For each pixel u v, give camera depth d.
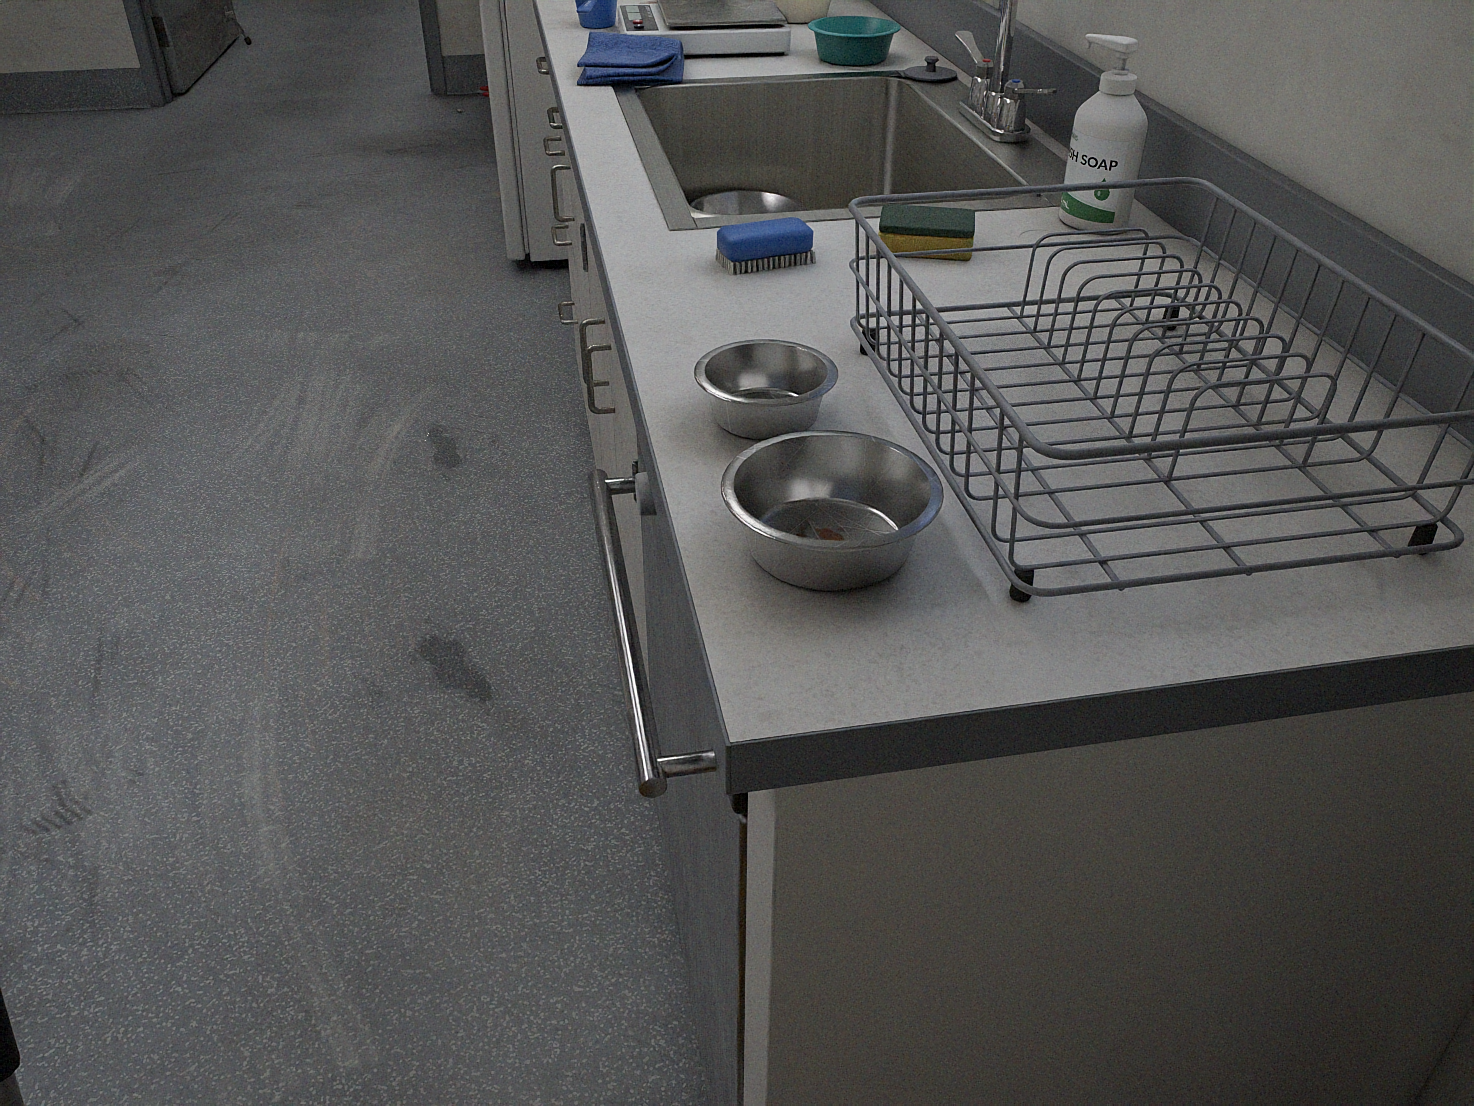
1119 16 1.380
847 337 1.054
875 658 0.701
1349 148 1.027
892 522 0.813
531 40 3.097
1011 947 0.811
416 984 1.549
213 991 1.539
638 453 1.314
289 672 2.042
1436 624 0.730
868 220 1.290
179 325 3.160
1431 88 0.930
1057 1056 0.907
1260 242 1.129
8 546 2.338
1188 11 1.242
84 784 1.829
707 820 1.014
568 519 2.426
